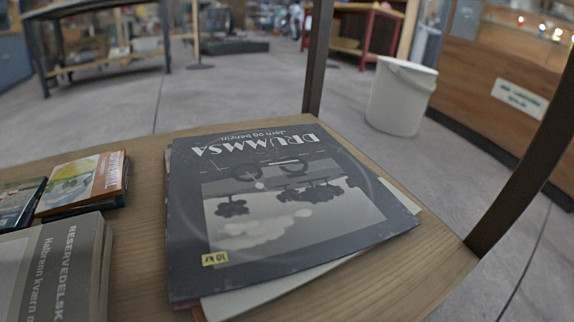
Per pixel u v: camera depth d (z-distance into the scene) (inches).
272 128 18.17
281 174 13.23
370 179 13.41
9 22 67.08
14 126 36.31
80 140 31.56
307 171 13.65
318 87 22.84
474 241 9.69
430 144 38.63
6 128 35.44
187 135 18.04
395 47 102.26
